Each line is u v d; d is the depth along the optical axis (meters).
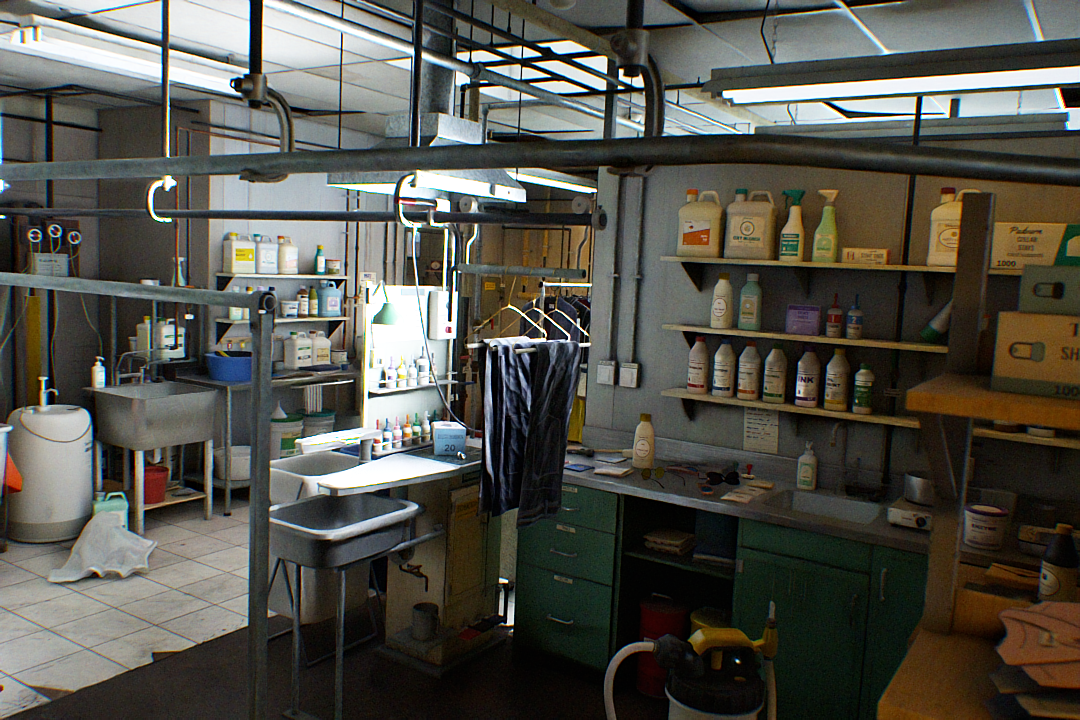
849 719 3.142
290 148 1.494
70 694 3.514
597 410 4.269
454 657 3.900
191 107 6.335
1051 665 0.795
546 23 3.375
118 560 4.872
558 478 2.515
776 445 3.794
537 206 9.053
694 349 3.839
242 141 6.475
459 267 2.601
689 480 3.707
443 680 3.765
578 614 3.735
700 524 3.774
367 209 7.602
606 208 4.175
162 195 6.581
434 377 3.764
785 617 3.246
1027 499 3.275
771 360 3.649
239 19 4.024
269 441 1.718
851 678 3.129
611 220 4.165
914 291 3.461
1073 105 5.116
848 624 3.123
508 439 2.429
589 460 4.001
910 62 2.879
